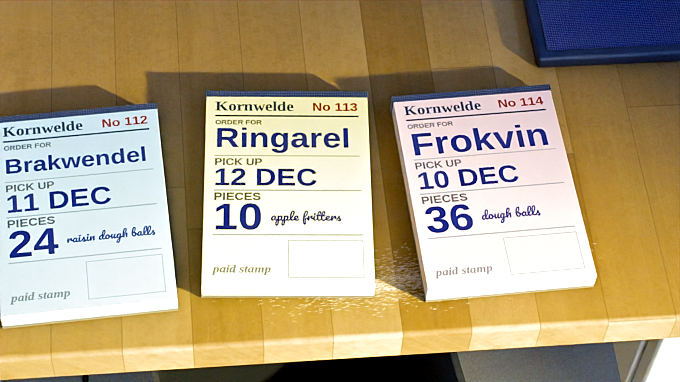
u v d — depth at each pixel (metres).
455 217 1.039
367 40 1.134
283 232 1.028
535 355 1.863
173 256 1.031
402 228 1.049
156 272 1.008
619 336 1.032
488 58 1.129
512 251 1.026
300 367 1.729
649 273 1.037
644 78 1.124
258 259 1.016
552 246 1.029
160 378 1.678
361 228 1.031
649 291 1.030
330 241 1.025
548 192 1.052
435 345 1.020
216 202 1.038
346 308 1.015
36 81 1.104
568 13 1.138
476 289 1.014
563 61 1.120
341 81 1.113
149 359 1.002
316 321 1.009
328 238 1.026
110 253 1.015
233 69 1.115
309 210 1.038
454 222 1.036
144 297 0.998
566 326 1.016
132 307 1.000
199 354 1.003
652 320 1.020
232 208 1.036
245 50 1.125
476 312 1.017
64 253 1.013
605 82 1.121
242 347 1.001
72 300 0.995
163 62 1.116
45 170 1.047
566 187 1.054
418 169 1.058
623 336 1.033
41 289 0.999
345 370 1.755
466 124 1.079
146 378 1.829
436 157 1.064
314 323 1.008
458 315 1.015
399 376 1.775
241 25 1.137
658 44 1.126
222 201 1.039
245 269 1.012
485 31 1.142
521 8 1.155
